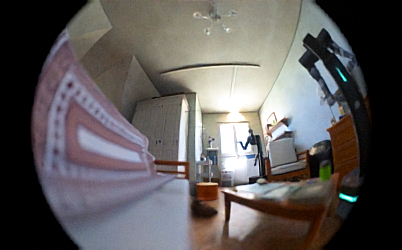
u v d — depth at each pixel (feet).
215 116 12.876
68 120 0.421
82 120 0.650
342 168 0.924
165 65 6.438
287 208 0.828
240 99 10.278
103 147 1.003
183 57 5.950
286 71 5.411
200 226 2.103
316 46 0.837
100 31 2.111
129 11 2.060
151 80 7.645
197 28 4.041
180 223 0.397
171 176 2.890
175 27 3.873
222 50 5.430
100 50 3.587
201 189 5.030
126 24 2.806
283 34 3.263
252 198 1.633
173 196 0.877
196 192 5.332
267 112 9.830
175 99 7.083
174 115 6.619
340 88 0.589
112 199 0.379
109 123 1.265
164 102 7.136
